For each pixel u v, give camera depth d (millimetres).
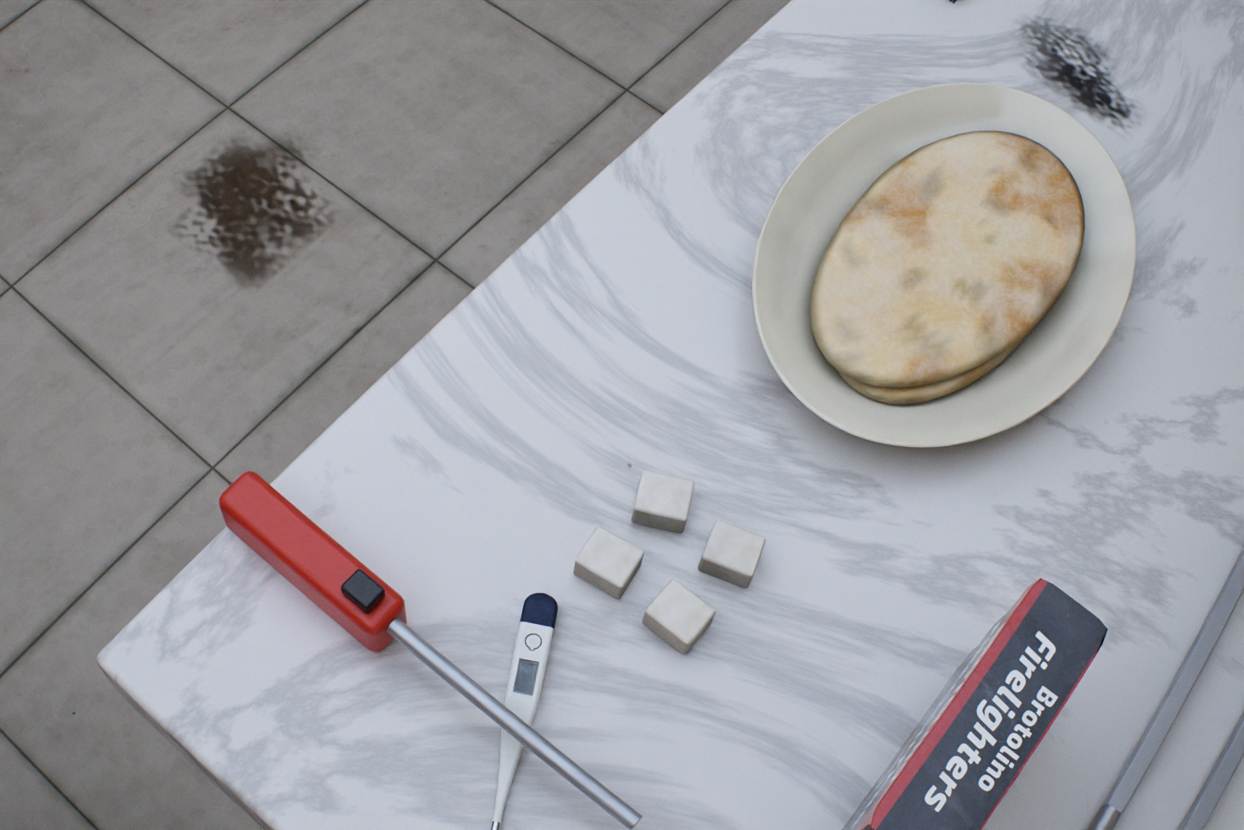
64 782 1472
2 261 1786
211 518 1640
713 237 838
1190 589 754
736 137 877
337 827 655
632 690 702
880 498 765
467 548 731
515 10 2068
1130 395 812
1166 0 989
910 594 739
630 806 673
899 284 803
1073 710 714
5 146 1877
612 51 2044
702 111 885
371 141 1926
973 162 851
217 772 663
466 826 661
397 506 738
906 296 800
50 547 1602
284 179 1884
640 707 698
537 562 730
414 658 700
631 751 687
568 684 700
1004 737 590
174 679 682
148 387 1715
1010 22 955
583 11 2079
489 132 1950
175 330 1757
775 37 923
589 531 741
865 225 820
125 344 1741
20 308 1753
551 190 1910
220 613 701
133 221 1832
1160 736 692
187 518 1637
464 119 1958
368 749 675
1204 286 858
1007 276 812
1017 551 756
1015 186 846
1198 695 723
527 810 668
